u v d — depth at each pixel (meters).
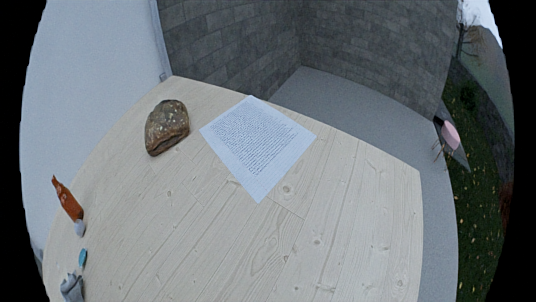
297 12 2.234
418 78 1.660
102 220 0.255
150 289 0.186
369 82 2.332
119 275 0.182
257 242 0.254
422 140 1.517
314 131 0.416
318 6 2.174
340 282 0.197
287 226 0.269
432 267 0.613
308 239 0.250
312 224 0.266
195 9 0.890
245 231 0.268
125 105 0.630
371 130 1.704
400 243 0.207
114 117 0.579
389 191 0.280
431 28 1.099
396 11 1.423
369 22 1.819
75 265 0.128
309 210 0.284
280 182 0.327
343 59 2.432
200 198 0.313
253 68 1.718
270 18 1.692
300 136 0.407
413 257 0.179
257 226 0.273
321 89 2.338
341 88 2.355
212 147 0.405
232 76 1.469
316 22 2.355
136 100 0.689
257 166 0.357
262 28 1.629
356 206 0.275
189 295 0.194
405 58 1.690
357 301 0.170
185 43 0.930
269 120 0.455
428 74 1.485
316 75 2.665
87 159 0.430
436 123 1.921
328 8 2.100
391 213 0.249
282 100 2.183
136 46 0.586
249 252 0.244
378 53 1.981
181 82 0.726
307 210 0.284
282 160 0.362
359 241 0.232
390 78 2.036
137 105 0.659
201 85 0.659
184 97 0.609
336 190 0.303
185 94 0.626
